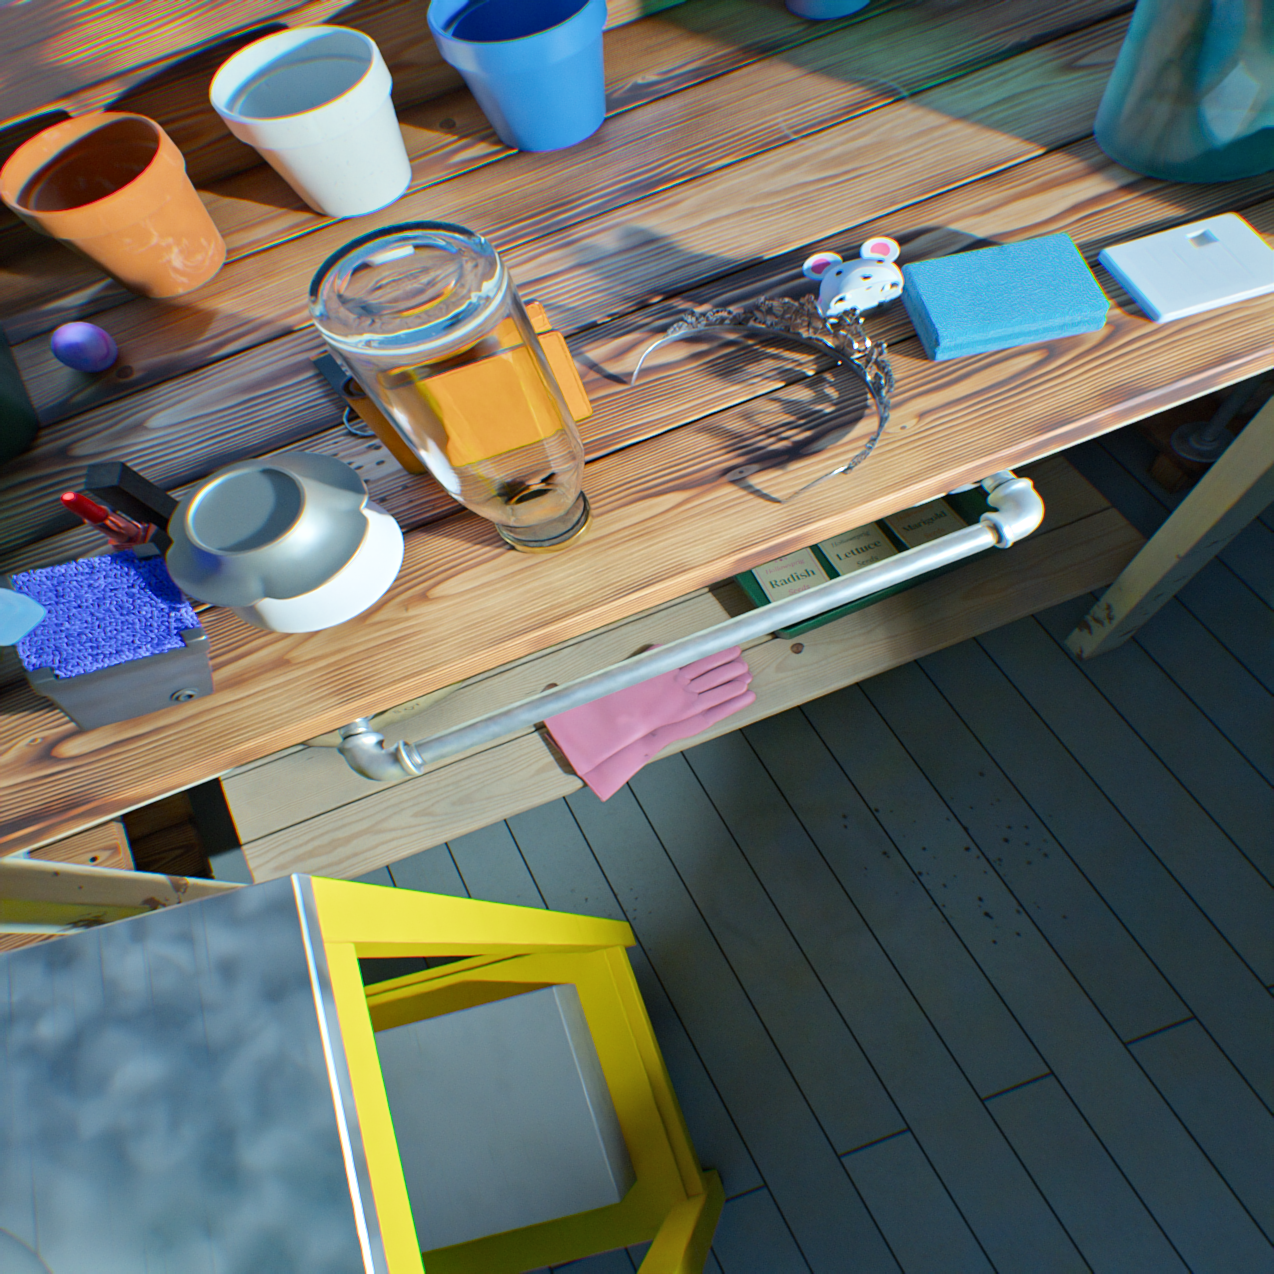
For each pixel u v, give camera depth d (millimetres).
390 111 594
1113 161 554
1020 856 1187
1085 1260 1002
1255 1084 1045
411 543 516
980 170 568
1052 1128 1058
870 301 512
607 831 1287
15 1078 398
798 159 598
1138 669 1266
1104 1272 995
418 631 491
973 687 1292
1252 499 836
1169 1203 1011
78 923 741
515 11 613
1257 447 762
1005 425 488
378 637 493
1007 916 1160
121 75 603
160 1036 396
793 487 492
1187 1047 1070
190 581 445
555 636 489
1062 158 562
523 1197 895
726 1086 1128
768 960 1182
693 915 1220
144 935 416
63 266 670
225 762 487
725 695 1067
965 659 1311
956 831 1213
